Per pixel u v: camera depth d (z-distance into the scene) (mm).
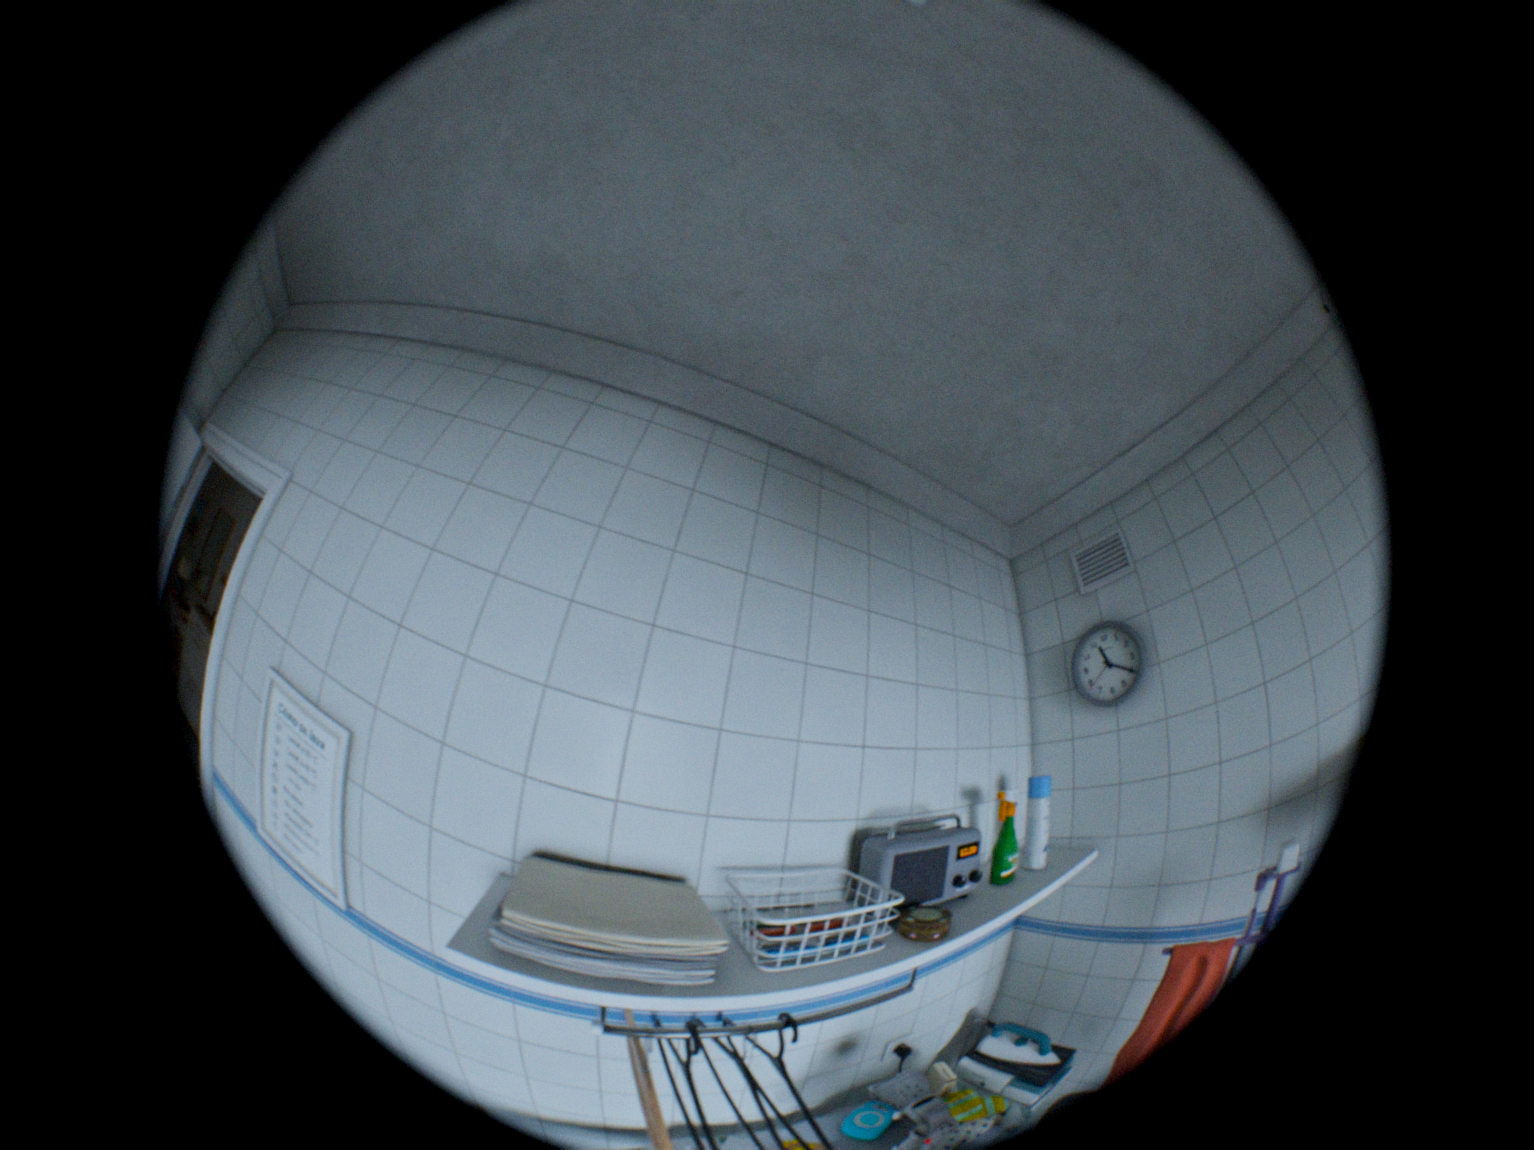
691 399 810
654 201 433
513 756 407
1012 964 467
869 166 353
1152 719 527
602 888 309
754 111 278
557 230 456
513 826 358
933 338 636
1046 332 538
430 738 350
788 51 164
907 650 797
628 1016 220
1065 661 853
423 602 422
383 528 416
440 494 496
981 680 866
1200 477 506
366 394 450
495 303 585
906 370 721
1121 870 397
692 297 624
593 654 529
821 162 360
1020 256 421
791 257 534
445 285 497
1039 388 662
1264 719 212
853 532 878
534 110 193
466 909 244
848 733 652
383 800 257
